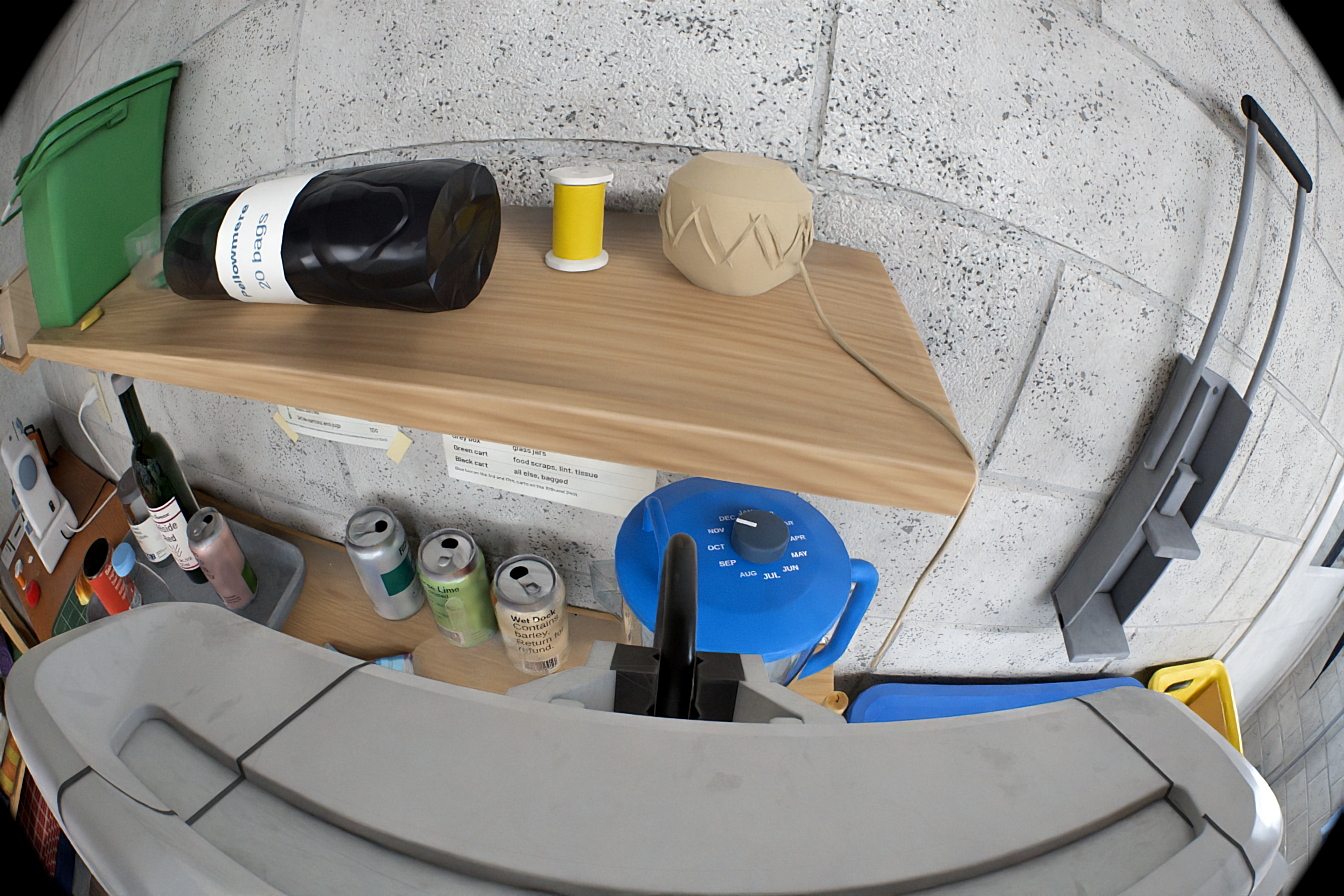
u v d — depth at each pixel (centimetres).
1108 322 32.3
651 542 34.5
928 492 17.2
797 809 5.5
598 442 17.8
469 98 30.1
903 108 27.3
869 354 21.9
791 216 21.7
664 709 11.6
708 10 25.3
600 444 17.8
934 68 25.0
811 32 25.3
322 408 18.7
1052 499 43.1
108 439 65.2
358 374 17.8
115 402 57.0
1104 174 25.6
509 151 33.0
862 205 32.1
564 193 23.3
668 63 28.0
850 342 22.5
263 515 62.9
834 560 34.9
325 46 26.4
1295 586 44.4
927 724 7.4
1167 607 50.4
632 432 17.4
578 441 17.9
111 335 20.5
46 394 66.0
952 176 29.4
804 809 5.4
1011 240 31.4
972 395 38.8
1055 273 31.9
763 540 33.4
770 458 17.3
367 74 28.5
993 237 31.4
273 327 20.4
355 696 6.4
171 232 19.1
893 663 60.3
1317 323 20.6
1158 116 20.4
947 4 21.7
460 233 19.6
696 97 29.2
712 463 17.7
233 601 48.5
